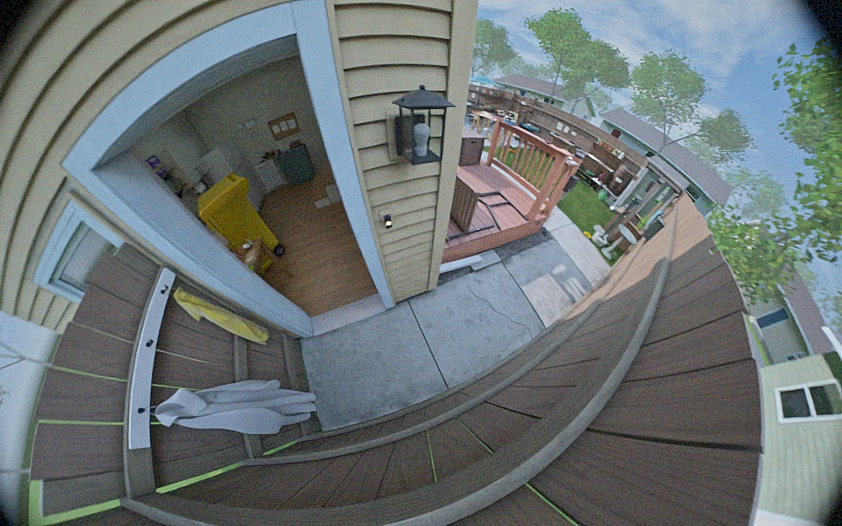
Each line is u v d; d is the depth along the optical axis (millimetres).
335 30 198
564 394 345
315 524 117
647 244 1147
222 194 1167
